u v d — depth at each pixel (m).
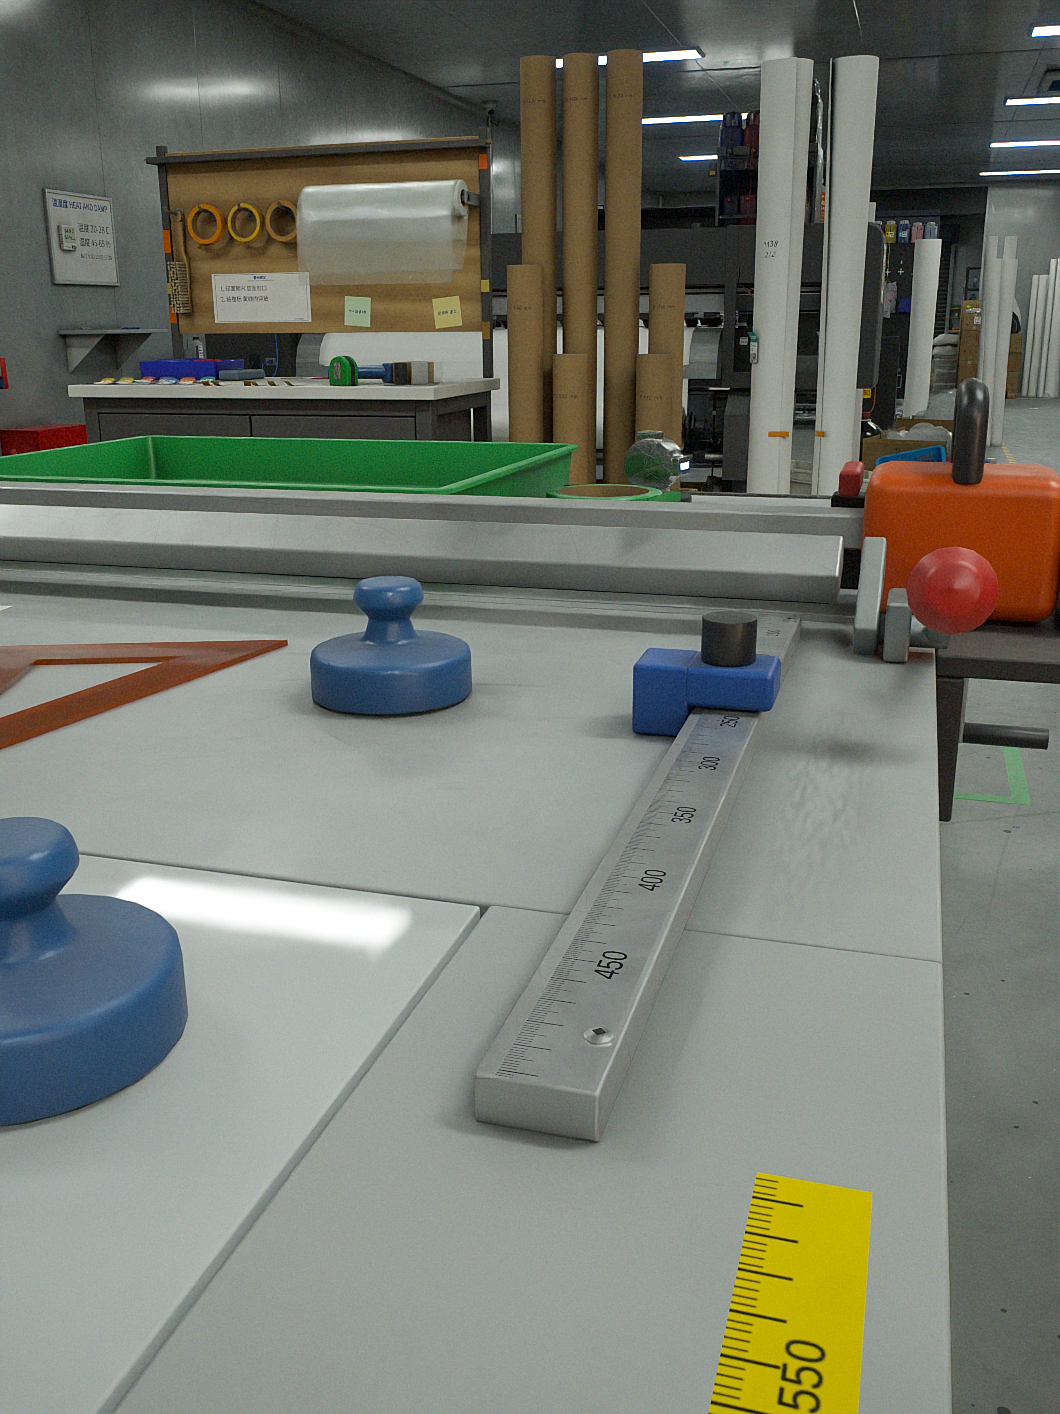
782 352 2.960
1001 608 0.674
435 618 0.716
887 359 12.159
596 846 0.403
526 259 3.149
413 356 5.279
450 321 3.354
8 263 5.596
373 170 3.302
